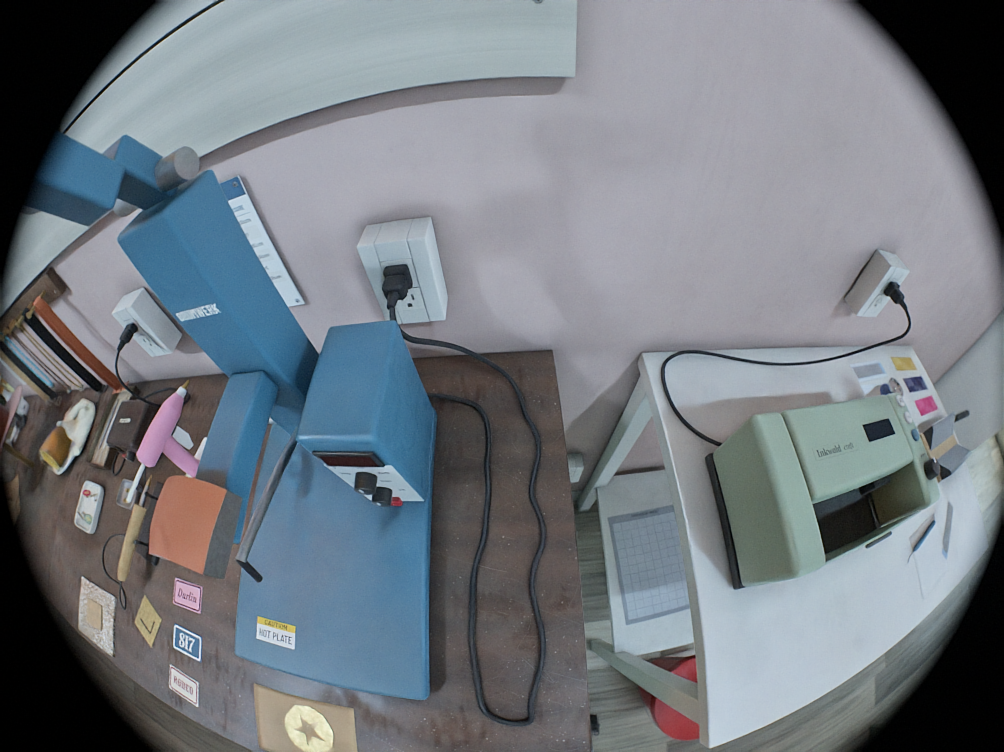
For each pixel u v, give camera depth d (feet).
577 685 0.935
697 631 1.078
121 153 0.298
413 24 0.574
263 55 0.545
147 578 1.046
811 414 1.076
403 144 0.922
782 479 0.950
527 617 1.097
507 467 1.441
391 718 0.860
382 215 1.130
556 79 0.773
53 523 1.061
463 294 1.473
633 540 2.977
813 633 0.916
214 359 0.800
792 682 0.811
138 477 0.972
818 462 0.963
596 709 2.760
